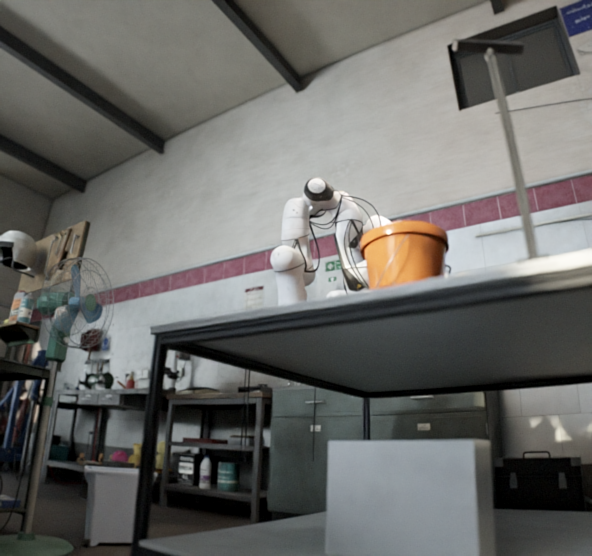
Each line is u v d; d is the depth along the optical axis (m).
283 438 2.913
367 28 4.092
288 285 1.714
